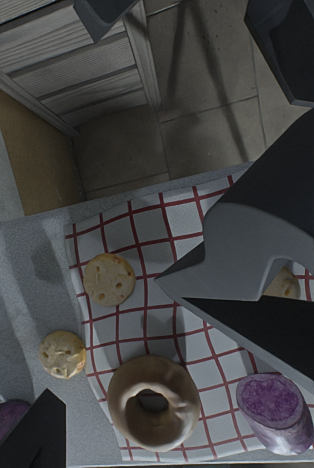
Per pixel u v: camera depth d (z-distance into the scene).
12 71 0.622
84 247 0.246
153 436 0.230
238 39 0.947
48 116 0.871
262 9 0.186
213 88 0.985
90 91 0.777
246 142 0.997
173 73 1.000
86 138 1.096
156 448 0.229
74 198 1.022
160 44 0.991
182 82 1.000
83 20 0.107
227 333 0.063
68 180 0.998
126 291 0.229
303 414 0.188
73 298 0.259
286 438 0.188
